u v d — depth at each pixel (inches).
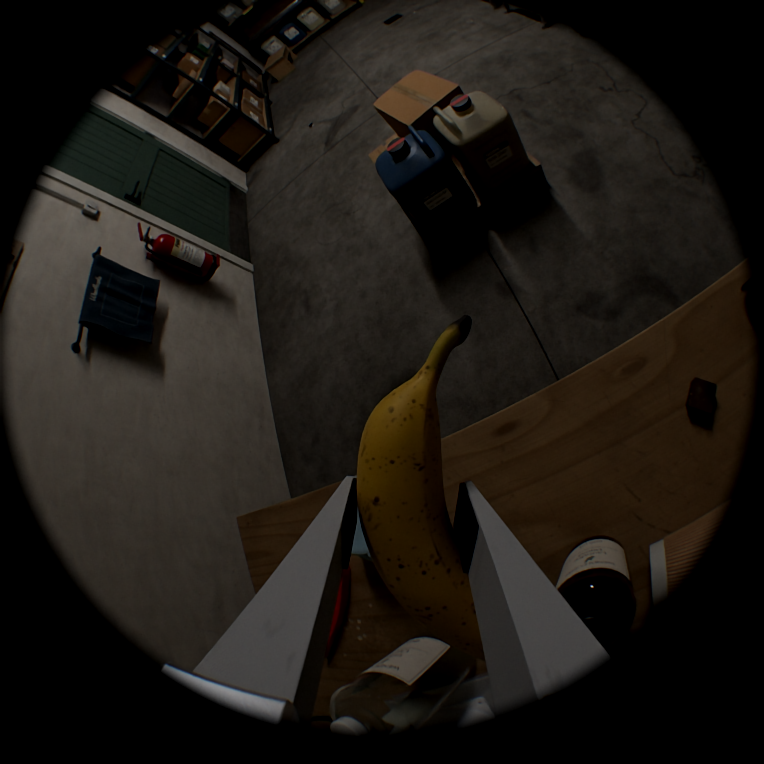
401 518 4.53
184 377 60.47
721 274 33.83
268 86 140.67
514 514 14.55
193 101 107.36
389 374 61.83
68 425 37.12
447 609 4.33
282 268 86.31
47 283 40.94
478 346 54.14
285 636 2.30
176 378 58.79
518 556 3.50
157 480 46.25
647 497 11.38
